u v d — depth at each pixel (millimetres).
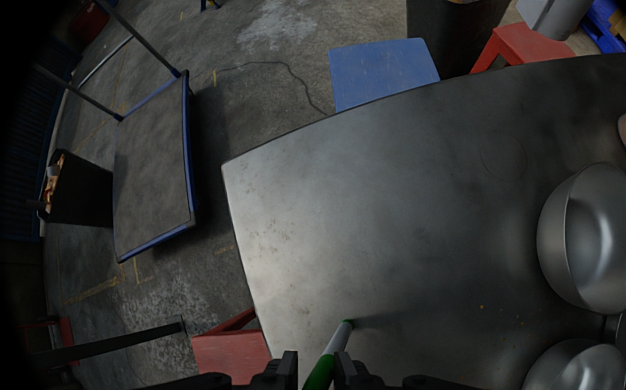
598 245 187
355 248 230
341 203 239
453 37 687
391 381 203
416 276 218
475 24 647
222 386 63
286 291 233
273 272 238
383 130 246
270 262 240
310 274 232
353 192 239
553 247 159
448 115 239
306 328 224
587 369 161
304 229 240
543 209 188
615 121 202
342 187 242
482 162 225
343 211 238
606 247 180
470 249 214
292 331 225
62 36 1636
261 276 239
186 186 907
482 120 232
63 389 902
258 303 235
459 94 241
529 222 208
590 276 183
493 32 566
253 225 249
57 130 1678
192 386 57
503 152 223
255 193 255
